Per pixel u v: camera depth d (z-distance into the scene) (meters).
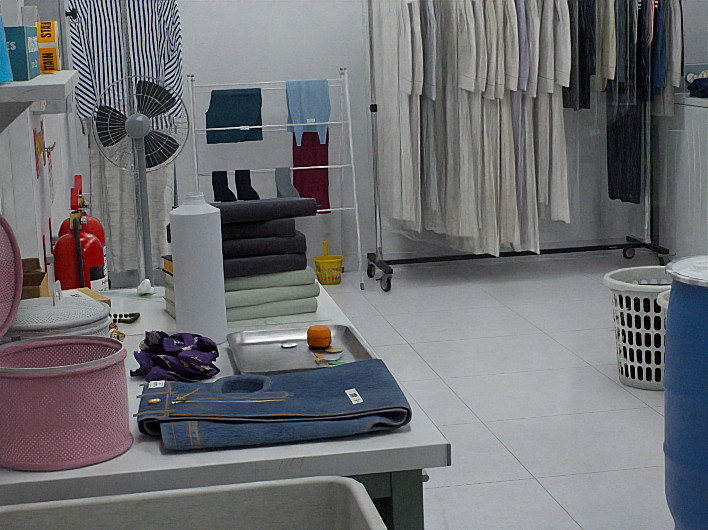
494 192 7.186
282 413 1.712
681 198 7.311
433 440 1.661
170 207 6.425
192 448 1.646
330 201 7.664
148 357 2.022
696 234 7.150
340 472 1.632
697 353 3.258
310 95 7.210
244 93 7.191
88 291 2.620
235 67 7.453
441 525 3.797
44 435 1.595
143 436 1.725
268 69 7.485
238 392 1.875
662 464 4.233
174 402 1.749
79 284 3.928
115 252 6.396
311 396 1.775
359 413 1.702
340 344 2.163
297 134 7.233
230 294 2.356
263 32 7.447
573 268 7.550
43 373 1.580
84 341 1.743
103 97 6.148
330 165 7.631
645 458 4.296
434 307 6.675
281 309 2.395
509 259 7.889
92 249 3.950
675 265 3.460
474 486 4.103
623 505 3.895
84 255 3.934
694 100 7.059
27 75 1.611
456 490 4.074
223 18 7.399
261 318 2.388
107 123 5.839
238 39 7.431
